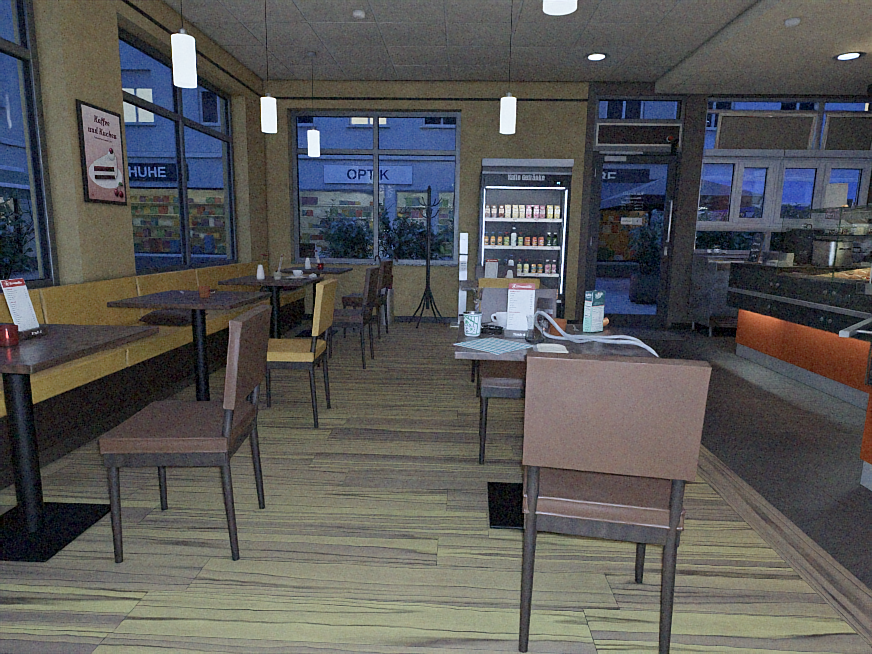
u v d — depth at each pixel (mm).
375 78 6693
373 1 4481
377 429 3243
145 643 1532
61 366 2747
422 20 4860
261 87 6806
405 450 2934
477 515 2263
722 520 2256
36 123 3434
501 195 6825
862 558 2001
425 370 4677
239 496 2392
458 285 7154
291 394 3916
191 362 4029
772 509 2356
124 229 4087
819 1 4042
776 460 2883
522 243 6782
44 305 3187
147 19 4322
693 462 1326
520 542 2069
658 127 6735
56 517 2169
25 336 1986
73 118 3523
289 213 7091
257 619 1634
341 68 6326
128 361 3220
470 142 6852
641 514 1411
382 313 6995
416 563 1925
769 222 6944
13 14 3390
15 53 3253
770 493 2505
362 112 7002
